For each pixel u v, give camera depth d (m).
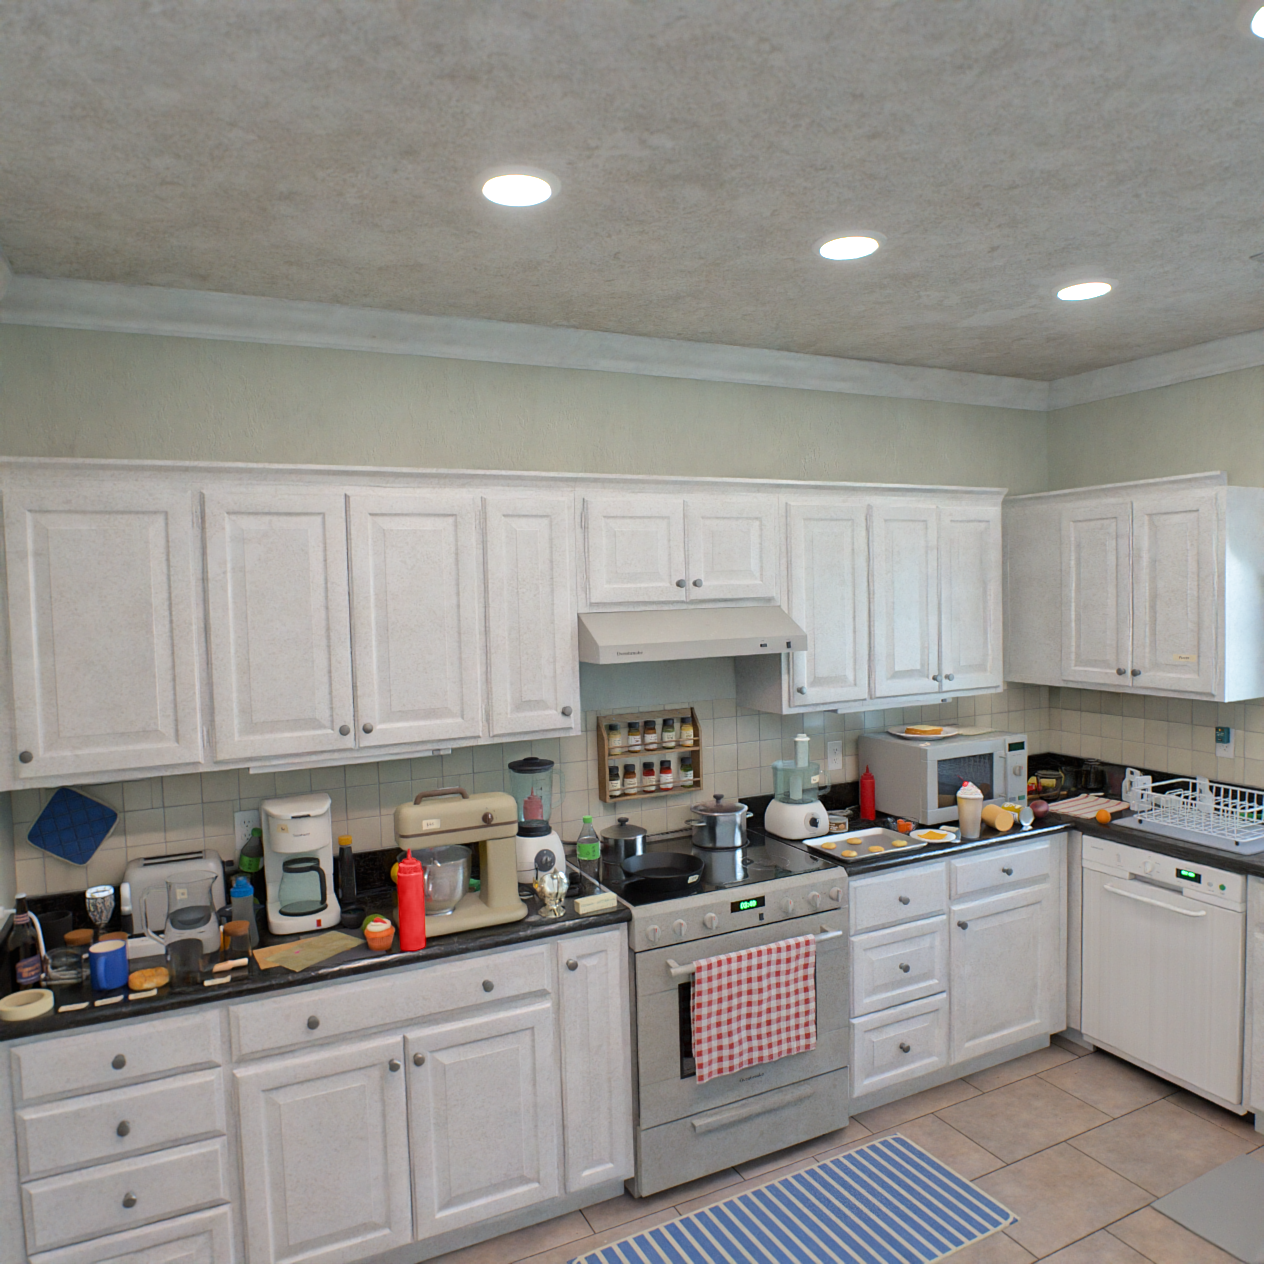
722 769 3.465
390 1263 2.433
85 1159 2.028
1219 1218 2.515
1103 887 3.262
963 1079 3.319
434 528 2.641
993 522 3.599
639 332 3.135
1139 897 3.125
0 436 2.442
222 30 1.386
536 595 2.781
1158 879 3.110
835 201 2.092
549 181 1.928
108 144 1.722
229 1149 2.179
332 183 1.928
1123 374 3.756
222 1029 2.166
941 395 3.874
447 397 2.972
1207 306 2.958
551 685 2.817
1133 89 1.621
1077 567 3.703
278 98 1.587
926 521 3.450
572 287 2.649
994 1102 3.161
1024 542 3.958
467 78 1.546
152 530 2.325
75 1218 2.021
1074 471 4.059
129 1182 2.068
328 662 2.527
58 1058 2.000
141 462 2.294
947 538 3.496
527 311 2.865
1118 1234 2.486
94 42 1.400
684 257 2.430
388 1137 2.327
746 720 3.505
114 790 2.584
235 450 2.701
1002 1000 3.279
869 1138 2.980
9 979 2.189
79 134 1.679
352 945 2.362
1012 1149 2.891
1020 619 3.996
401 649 2.609
